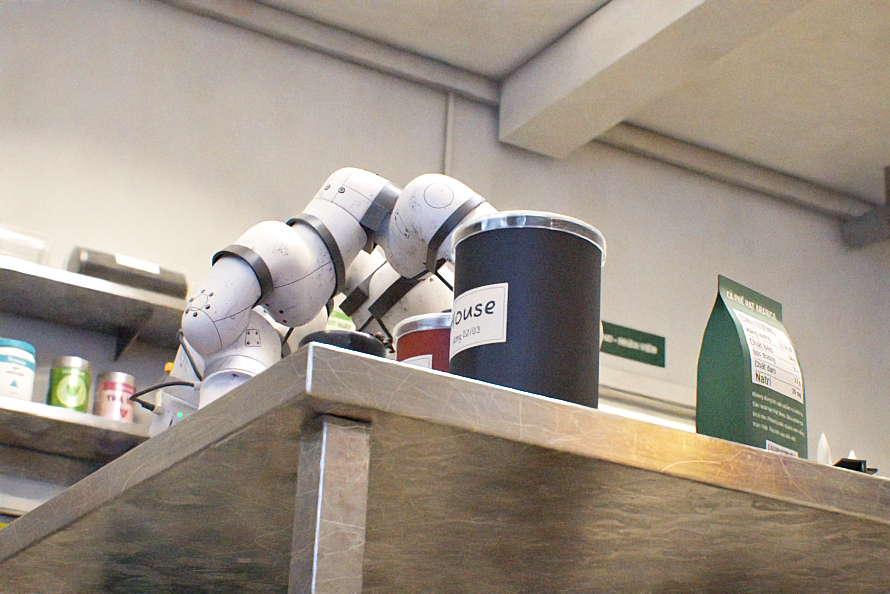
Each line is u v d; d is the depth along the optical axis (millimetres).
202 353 1986
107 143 4381
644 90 4622
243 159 4560
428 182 1998
